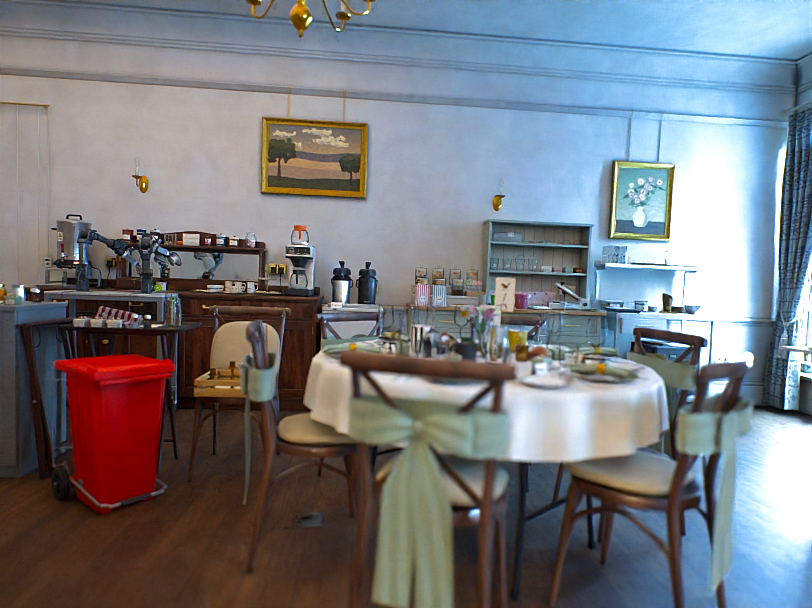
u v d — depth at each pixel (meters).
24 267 4.390
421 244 4.661
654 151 4.787
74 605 1.653
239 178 4.491
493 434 1.286
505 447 1.306
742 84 4.786
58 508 2.312
